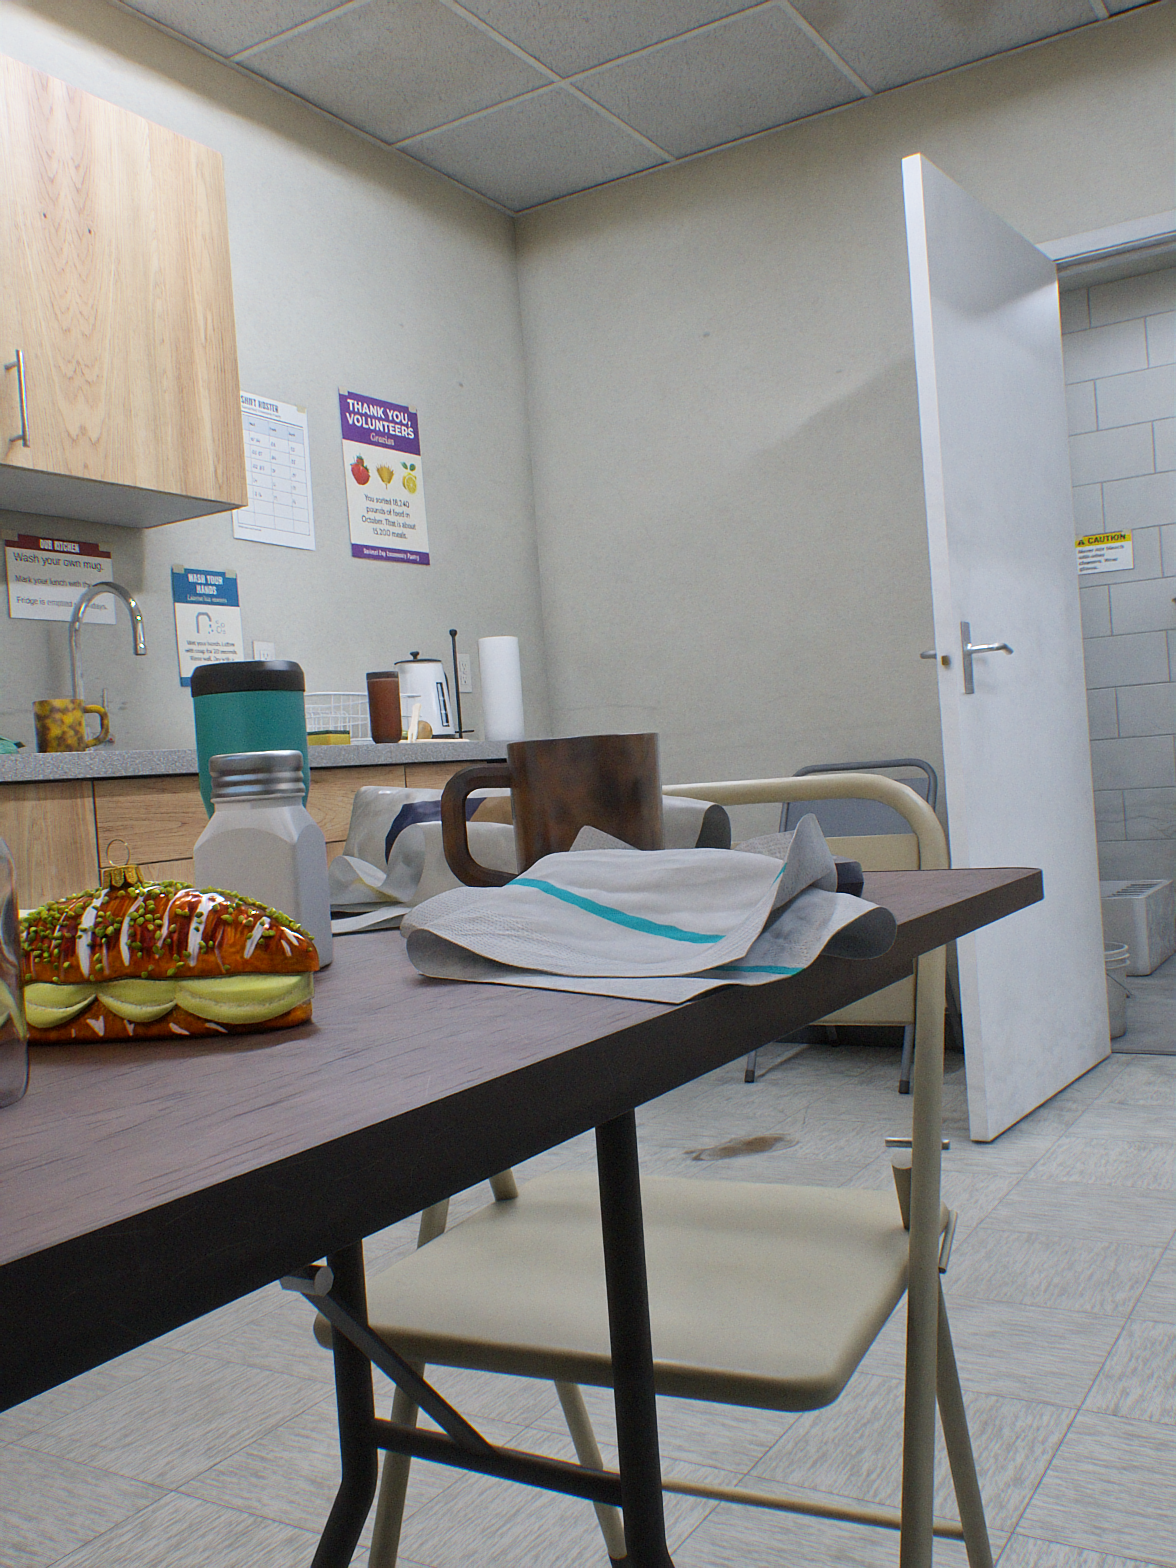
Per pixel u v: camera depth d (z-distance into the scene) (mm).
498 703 3613
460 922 563
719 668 4159
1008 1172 2700
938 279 2923
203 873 592
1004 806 3073
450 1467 1691
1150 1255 2216
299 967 464
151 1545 1561
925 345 2889
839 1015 1123
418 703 3239
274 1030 461
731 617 4132
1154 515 5478
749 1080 3610
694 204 4136
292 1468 1717
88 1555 1550
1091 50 3543
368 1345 798
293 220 3592
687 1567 1443
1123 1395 1751
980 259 3139
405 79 3552
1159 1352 1865
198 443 2840
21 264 2507
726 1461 1657
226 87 3417
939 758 3826
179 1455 1773
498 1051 397
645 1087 565
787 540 4029
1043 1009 3209
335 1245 408
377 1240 2565
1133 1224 2362
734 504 4111
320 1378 1976
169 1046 445
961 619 2924
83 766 2196
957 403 2973
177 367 2805
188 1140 318
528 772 719
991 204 3689
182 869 2405
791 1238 1108
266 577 3437
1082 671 3596
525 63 3523
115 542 3052
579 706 4419
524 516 4419
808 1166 2836
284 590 3487
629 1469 821
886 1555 1438
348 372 3741
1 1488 1719
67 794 2215
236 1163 295
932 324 2881
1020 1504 1517
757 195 4031
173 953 453
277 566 3471
